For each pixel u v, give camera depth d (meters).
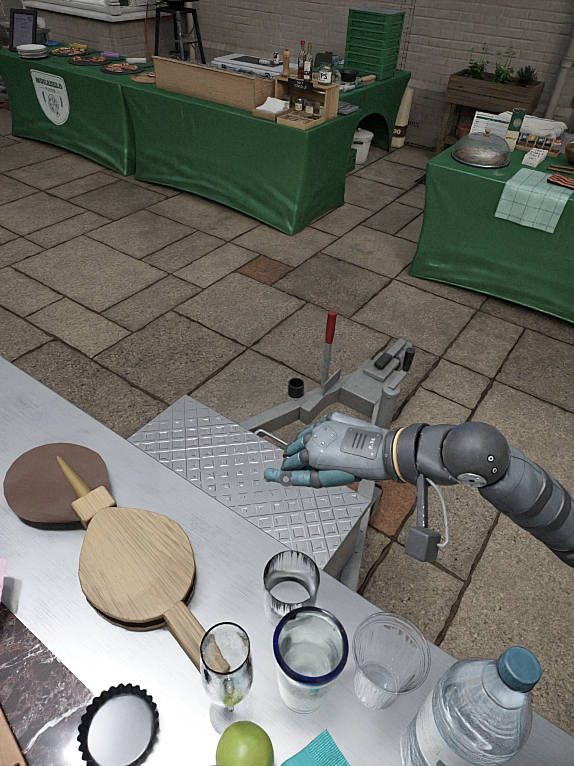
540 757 0.653
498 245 3.077
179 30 5.608
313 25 5.671
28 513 0.856
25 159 4.859
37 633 0.740
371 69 4.559
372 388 1.941
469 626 1.769
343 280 3.445
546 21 4.497
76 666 0.710
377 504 1.961
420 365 2.810
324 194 3.994
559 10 4.406
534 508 0.505
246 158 3.812
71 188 4.399
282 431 2.408
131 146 4.548
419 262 3.439
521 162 3.118
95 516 0.841
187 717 0.670
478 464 0.472
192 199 4.328
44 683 0.692
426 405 2.577
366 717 0.679
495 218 3.001
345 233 3.977
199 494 0.929
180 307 3.133
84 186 4.441
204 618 0.766
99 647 0.730
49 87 4.673
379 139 5.437
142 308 3.109
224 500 1.267
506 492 0.491
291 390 1.868
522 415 2.552
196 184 4.176
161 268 3.469
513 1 4.554
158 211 4.127
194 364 2.742
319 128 3.498
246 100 3.676
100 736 0.649
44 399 1.093
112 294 3.208
